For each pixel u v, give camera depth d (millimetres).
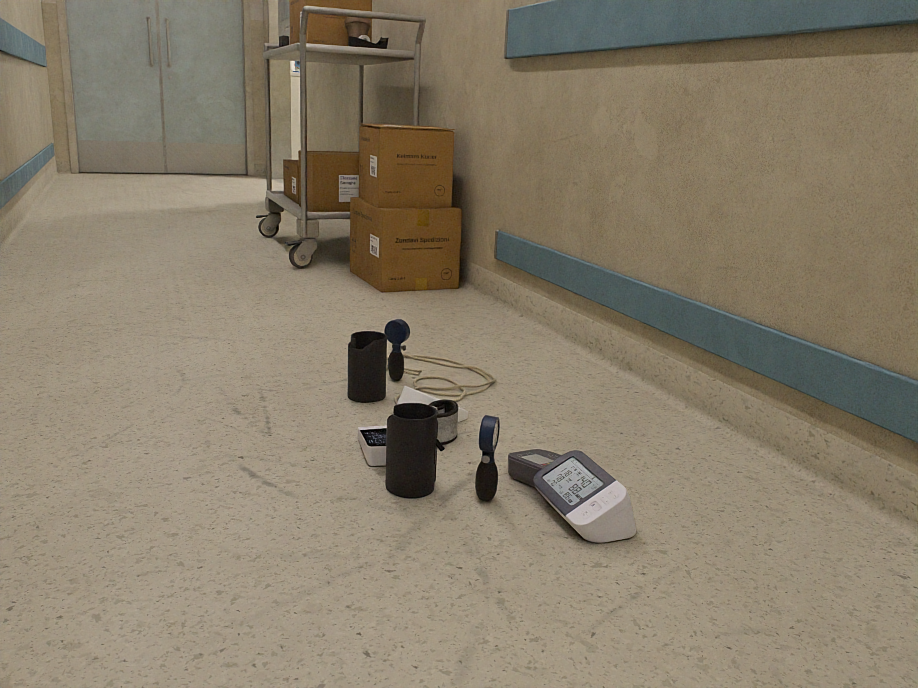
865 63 1389
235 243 3796
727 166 1722
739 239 1702
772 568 1237
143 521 1288
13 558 1170
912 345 1340
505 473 1519
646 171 1989
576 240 2320
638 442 1693
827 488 1510
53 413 1701
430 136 2895
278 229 4001
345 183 3341
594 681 972
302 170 3169
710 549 1283
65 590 1101
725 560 1253
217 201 5301
